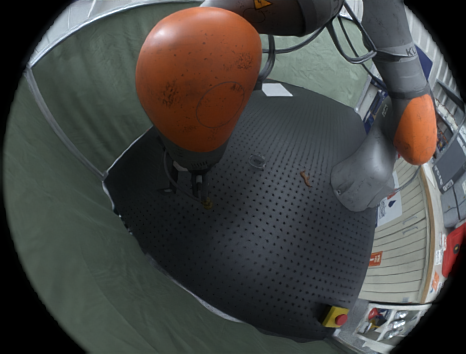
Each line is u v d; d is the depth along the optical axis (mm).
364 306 447
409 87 69
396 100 119
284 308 240
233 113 125
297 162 532
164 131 121
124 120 568
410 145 124
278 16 78
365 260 269
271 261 334
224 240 379
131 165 573
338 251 318
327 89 891
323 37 556
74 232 117
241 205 443
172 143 139
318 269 298
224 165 540
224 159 557
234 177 506
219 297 276
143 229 393
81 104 286
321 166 514
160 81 69
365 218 361
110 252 196
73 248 90
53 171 133
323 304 221
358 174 335
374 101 790
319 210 410
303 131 644
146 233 386
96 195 355
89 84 276
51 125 151
